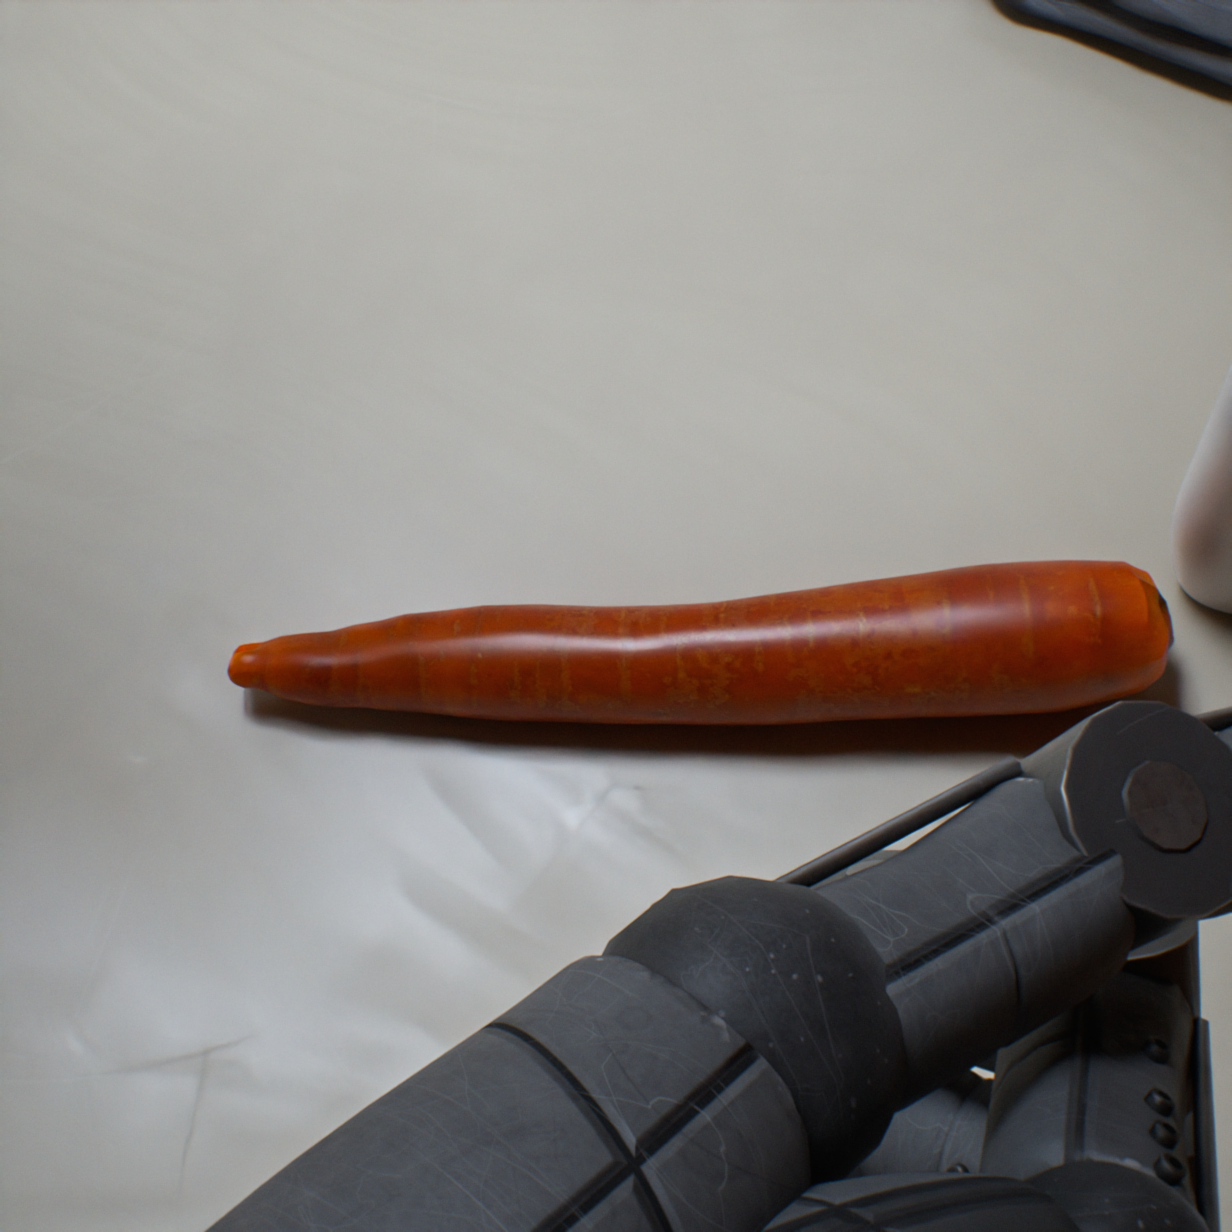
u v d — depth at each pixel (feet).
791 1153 0.504
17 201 1.538
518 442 1.401
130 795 1.313
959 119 1.488
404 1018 1.232
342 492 1.397
